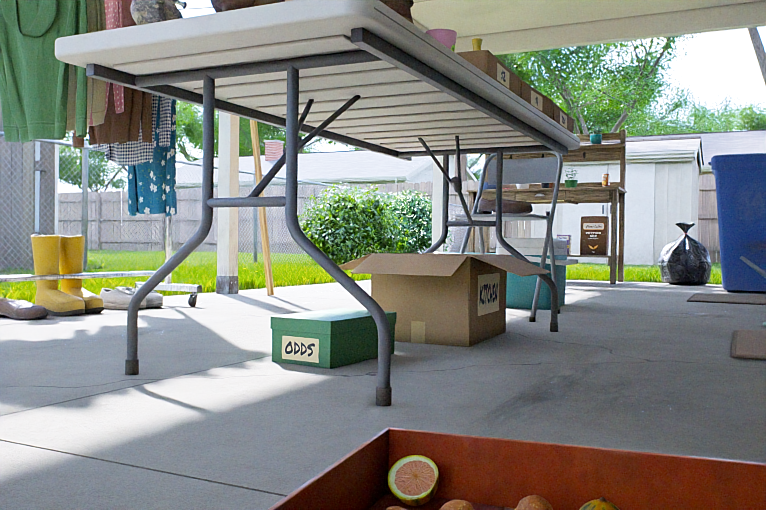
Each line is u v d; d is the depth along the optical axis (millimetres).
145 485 931
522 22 6891
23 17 2956
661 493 798
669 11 6511
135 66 1571
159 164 3458
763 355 2082
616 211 6349
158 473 980
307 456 1068
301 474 984
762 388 1645
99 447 1099
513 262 2463
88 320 2855
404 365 1891
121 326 2669
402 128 2352
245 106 2055
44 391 1501
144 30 1422
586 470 824
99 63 1582
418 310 2325
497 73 1941
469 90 1795
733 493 774
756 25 6266
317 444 1133
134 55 1510
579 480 827
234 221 4472
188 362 1890
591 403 1460
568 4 6363
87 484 931
